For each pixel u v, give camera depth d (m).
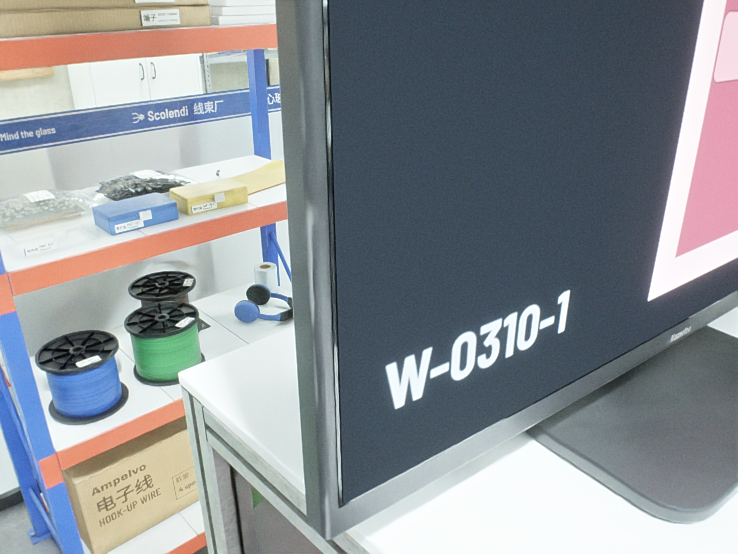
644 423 0.435
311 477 0.287
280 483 0.431
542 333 0.342
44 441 1.410
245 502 0.553
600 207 0.335
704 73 0.354
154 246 1.452
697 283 0.444
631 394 0.466
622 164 0.334
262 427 0.456
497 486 0.400
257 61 1.993
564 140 0.297
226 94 2.211
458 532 0.366
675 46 0.327
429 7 0.225
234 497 0.572
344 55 0.211
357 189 0.234
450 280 0.282
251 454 0.454
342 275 0.243
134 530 1.806
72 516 1.518
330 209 0.230
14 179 1.828
